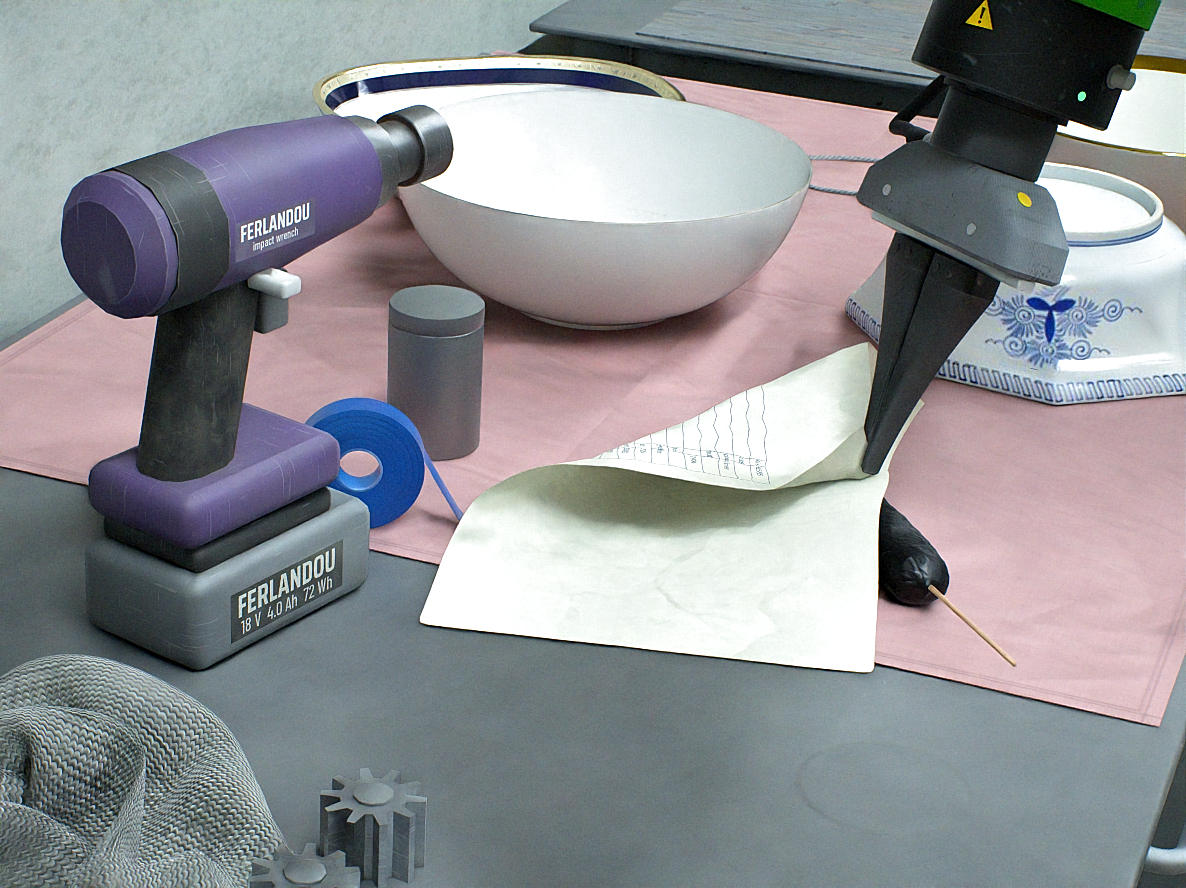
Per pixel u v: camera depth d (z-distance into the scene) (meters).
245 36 1.715
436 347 1.308
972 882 1.006
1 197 1.469
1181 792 1.993
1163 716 1.133
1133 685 1.155
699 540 1.258
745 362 1.482
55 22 1.487
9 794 0.966
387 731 1.088
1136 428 1.424
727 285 1.480
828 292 1.595
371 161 1.136
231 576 1.119
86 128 1.543
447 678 1.131
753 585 1.214
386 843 0.971
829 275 1.623
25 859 0.938
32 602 1.176
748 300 1.575
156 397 1.104
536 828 1.025
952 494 1.332
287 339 1.479
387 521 1.257
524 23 2.195
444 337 1.307
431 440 1.330
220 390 1.106
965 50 1.188
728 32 2.143
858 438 1.257
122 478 1.112
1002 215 1.185
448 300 1.327
